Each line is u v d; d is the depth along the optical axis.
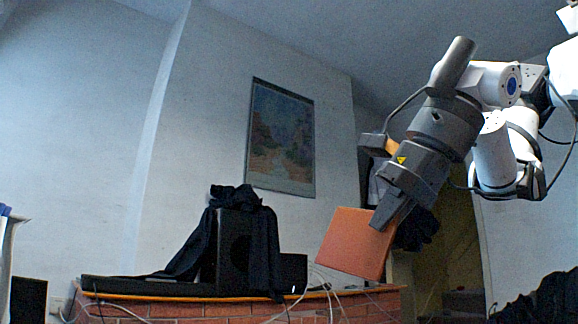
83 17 1.763
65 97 1.568
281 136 2.082
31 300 1.024
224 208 1.454
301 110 2.288
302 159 2.133
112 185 1.605
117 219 1.560
